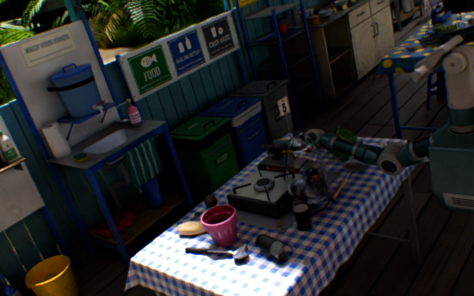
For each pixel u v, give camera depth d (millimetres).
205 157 3521
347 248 1768
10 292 2901
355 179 2023
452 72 1179
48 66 3078
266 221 1897
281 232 1806
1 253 3013
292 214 1894
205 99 4284
